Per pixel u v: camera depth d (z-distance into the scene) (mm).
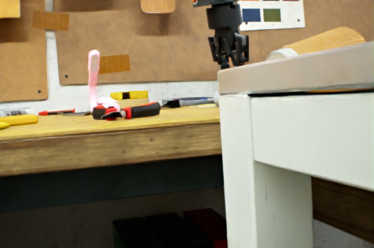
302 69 189
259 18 1278
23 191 410
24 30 1104
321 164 185
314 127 187
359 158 161
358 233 576
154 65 1200
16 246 1117
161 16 1201
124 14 1173
